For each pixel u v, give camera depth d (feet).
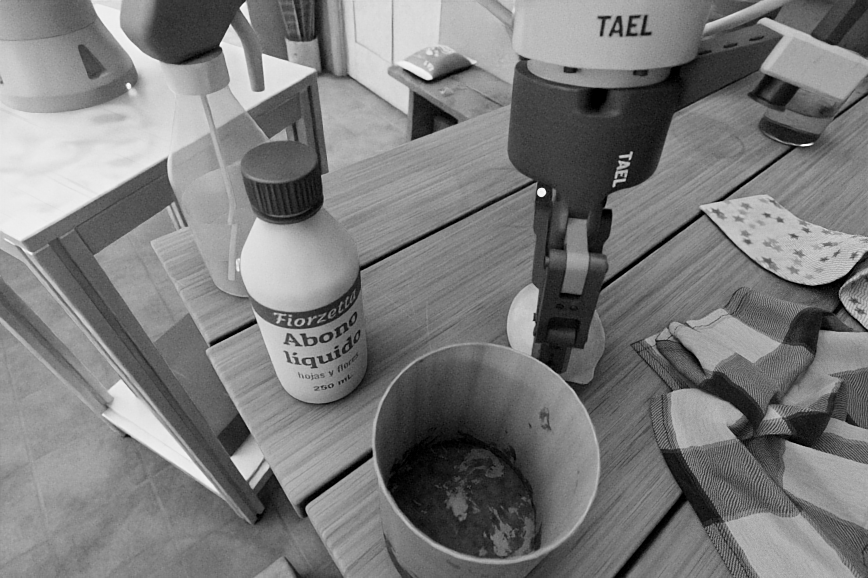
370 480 0.892
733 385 0.936
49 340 2.820
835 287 1.317
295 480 0.885
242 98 1.864
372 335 1.124
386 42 7.008
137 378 1.821
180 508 3.389
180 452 3.186
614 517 0.869
